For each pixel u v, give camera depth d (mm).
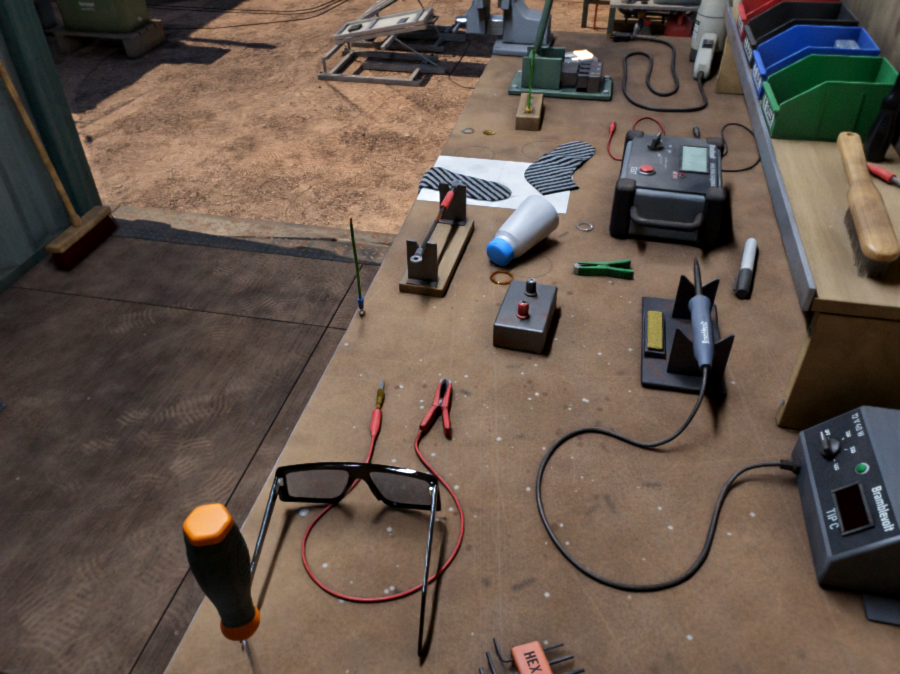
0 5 2375
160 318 2435
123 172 3310
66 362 2261
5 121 2531
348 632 593
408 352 872
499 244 991
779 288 968
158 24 4738
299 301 2503
